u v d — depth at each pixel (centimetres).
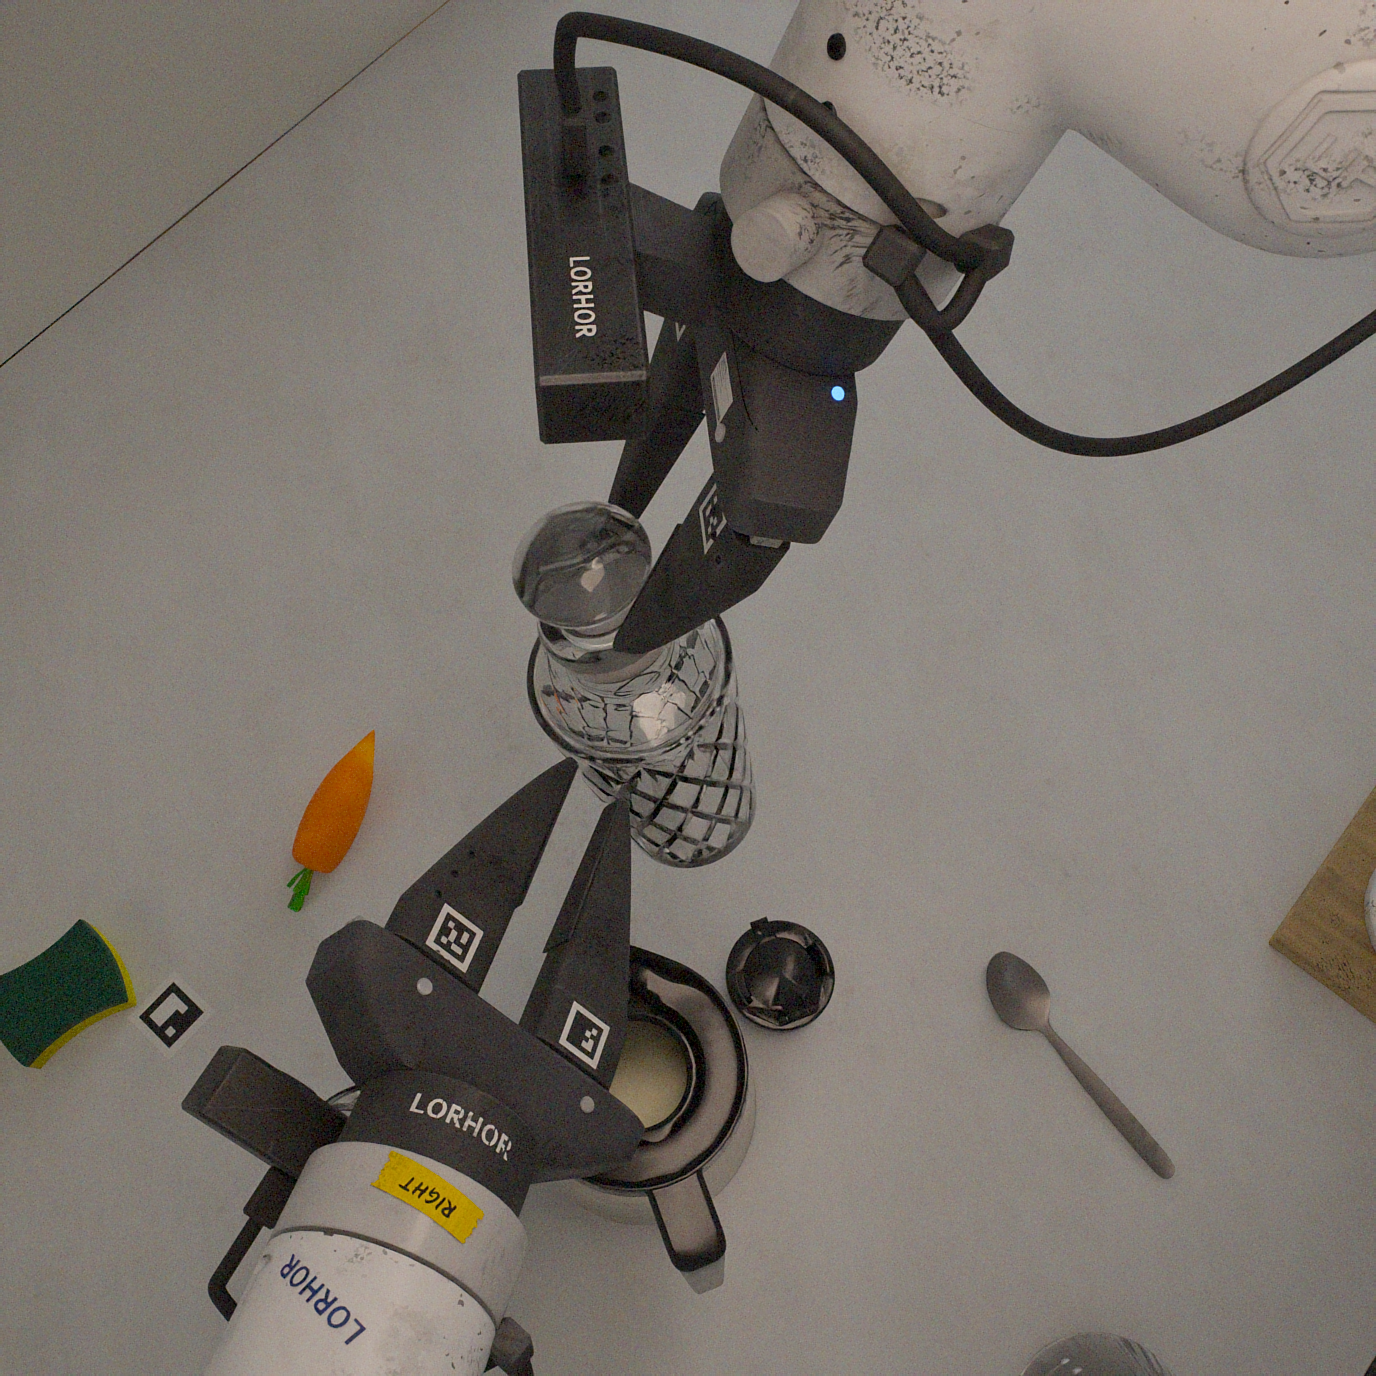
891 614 105.3
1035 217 119.8
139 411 113.4
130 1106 92.1
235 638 105.3
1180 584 105.9
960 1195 89.2
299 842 95.3
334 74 125.0
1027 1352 85.6
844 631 104.8
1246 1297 86.6
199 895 97.6
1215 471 109.7
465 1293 37.7
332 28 121.3
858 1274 87.4
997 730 101.5
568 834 98.9
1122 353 114.2
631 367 33.7
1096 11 27.9
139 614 106.2
